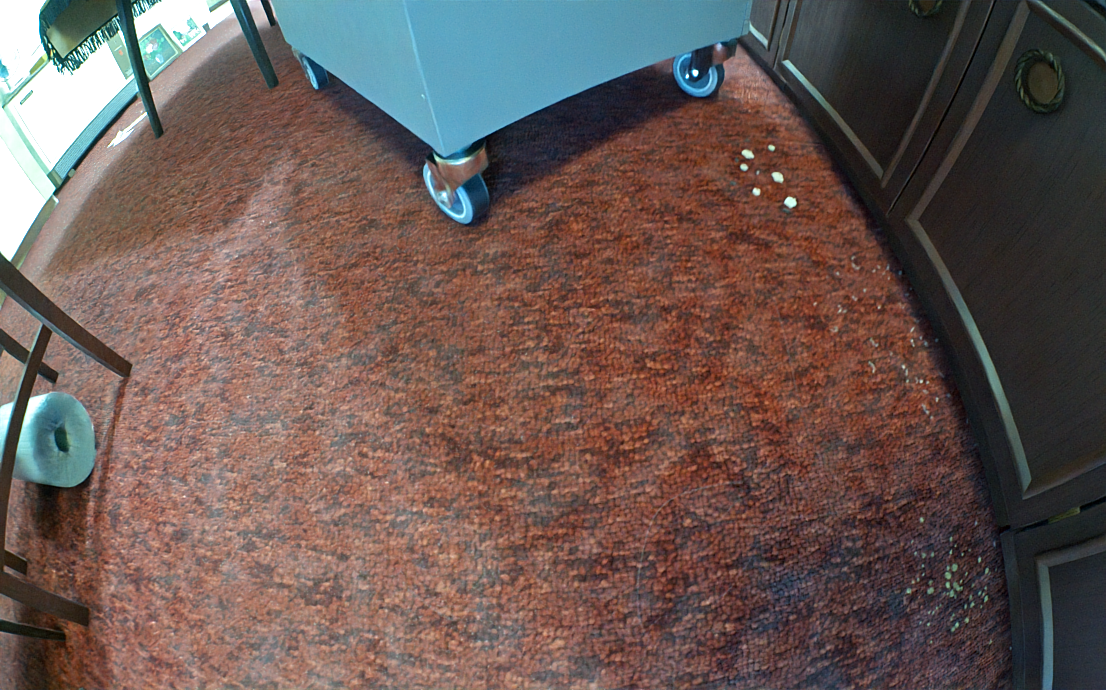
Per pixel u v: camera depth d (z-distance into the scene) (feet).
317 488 1.303
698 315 1.609
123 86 4.174
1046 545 0.732
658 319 1.605
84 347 1.229
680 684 0.983
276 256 1.876
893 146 1.488
